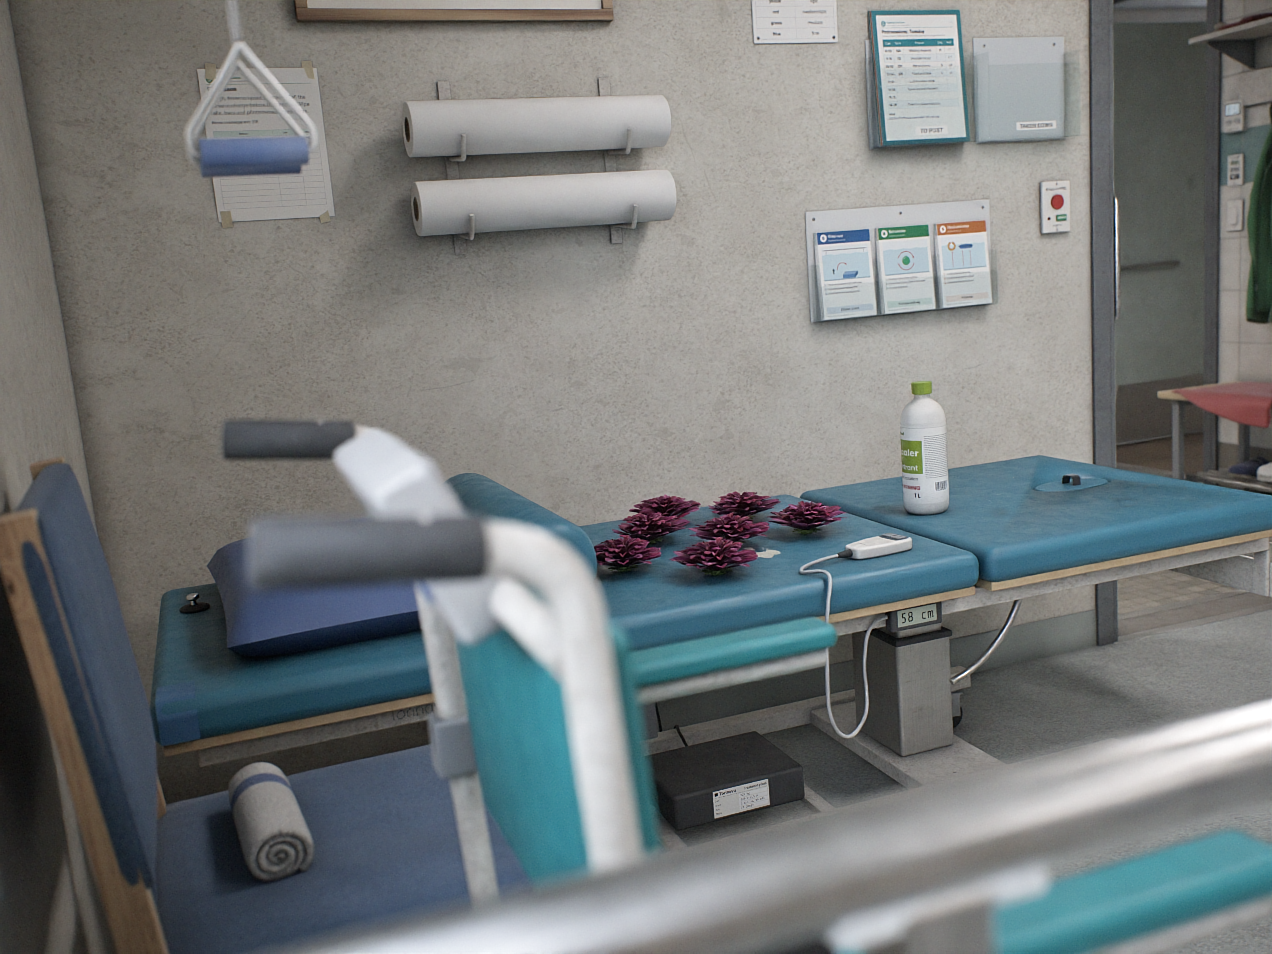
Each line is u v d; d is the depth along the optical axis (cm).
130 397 224.3
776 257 267.8
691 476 267.5
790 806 236.6
